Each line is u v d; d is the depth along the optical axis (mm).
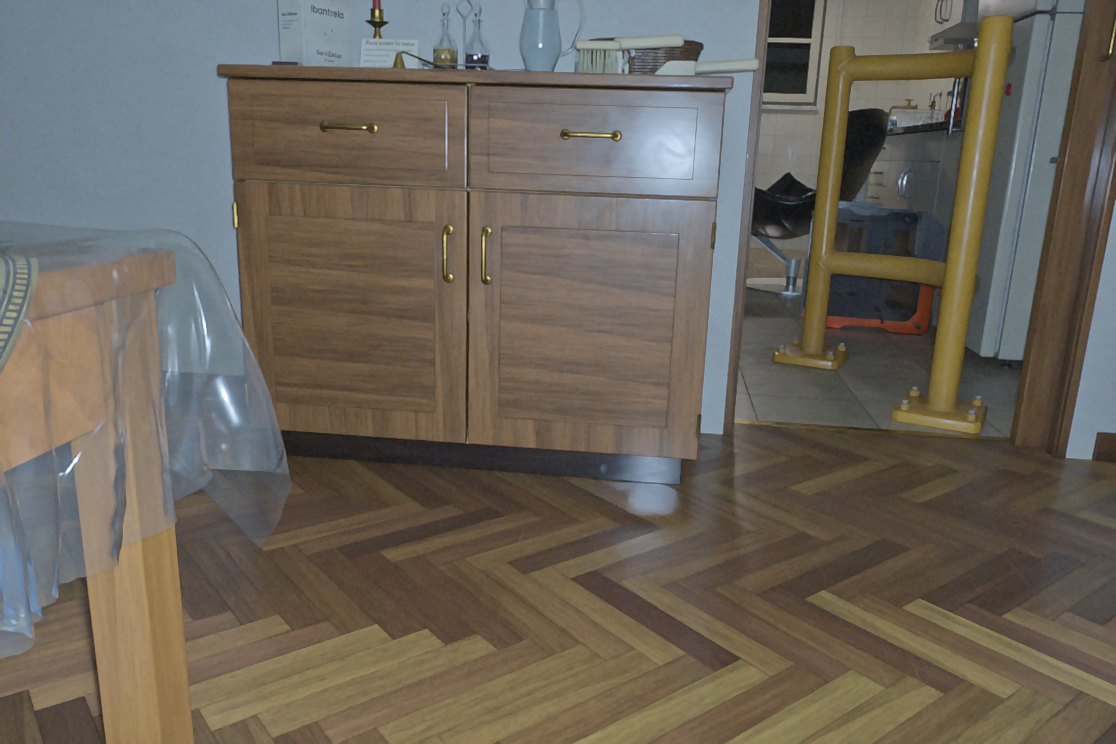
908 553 1590
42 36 2198
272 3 2109
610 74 1626
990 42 2167
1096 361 2088
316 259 1797
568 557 1527
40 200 2310
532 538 1597
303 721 1068
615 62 1663
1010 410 2559
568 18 2036
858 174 4539
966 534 1681
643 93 1641
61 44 2197
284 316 1837
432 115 1696
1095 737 1090
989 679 1206
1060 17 2785
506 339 1791
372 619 1304
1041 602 1426
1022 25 2892
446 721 1077
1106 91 1975
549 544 1575
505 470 1923
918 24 6500
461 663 1200
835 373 2936
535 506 1743
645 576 1468
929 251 3532
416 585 1410
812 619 1348
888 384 2813
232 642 1231
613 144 1668
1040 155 2894
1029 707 1146
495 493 1802
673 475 1879
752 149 2049
